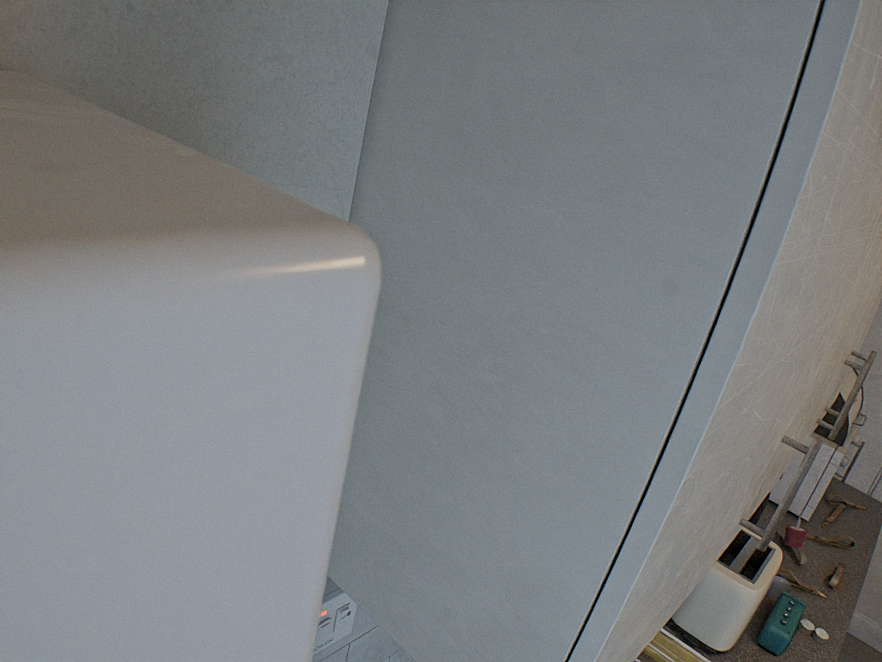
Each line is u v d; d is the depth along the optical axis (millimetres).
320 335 129
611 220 370
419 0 440
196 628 138
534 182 402
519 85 397
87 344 93
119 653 123
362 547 584
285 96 435
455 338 467
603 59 356
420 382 499
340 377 139
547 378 418
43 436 93
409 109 463
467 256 448
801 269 377
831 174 340
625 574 400
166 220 111
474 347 456
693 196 334
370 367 537
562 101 378
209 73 388
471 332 456
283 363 125
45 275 87
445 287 466
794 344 482
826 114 282
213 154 415
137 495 111
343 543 604
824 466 1824
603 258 377
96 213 107
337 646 809
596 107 364
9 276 84
